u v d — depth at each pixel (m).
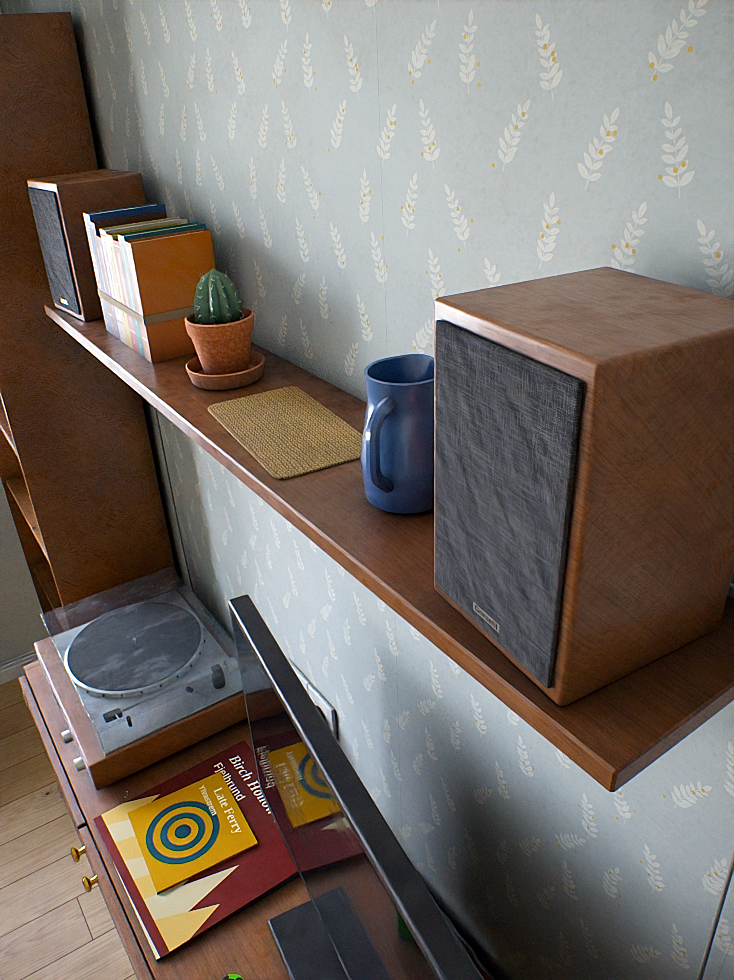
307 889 1.151
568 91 0.545
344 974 1.090
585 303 0.451
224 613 1.752
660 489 0.425
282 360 1.070
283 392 0.955
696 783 0.651
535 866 0.926
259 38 0.872
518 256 0.640
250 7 0.867
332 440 0.825
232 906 1.191
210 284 0.939
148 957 1.132
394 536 0.656
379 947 0.814
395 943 0.746
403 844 1.270
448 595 0.556
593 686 0.477
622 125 0.517
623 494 0.410
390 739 1.178
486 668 0.509
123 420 1.714
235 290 0.966
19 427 1.585
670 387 0.393
